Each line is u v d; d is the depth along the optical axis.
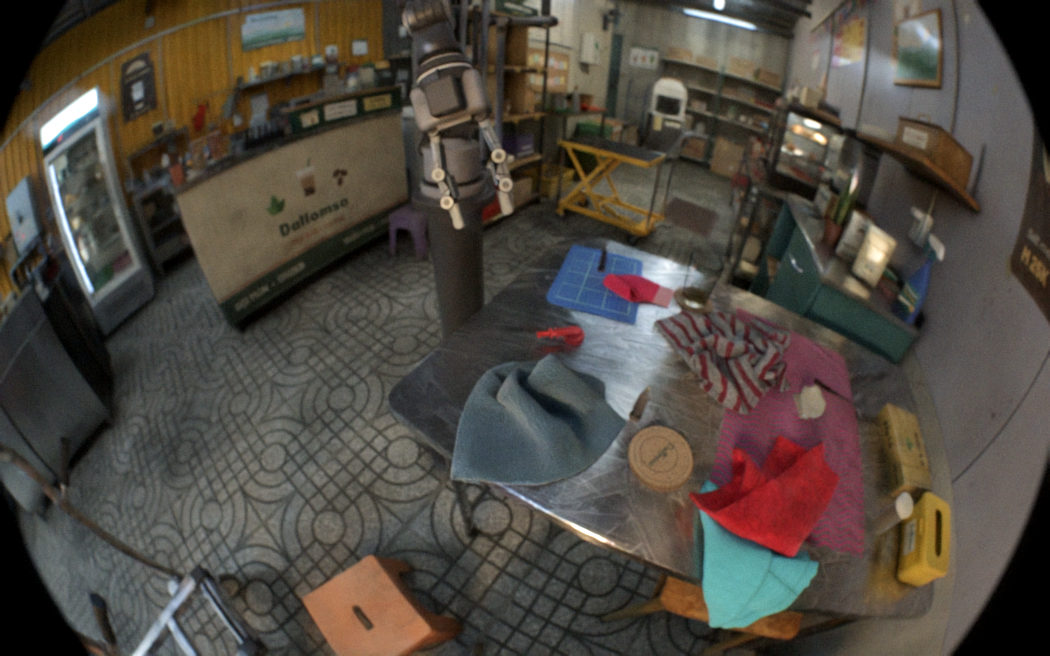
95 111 0.622
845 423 0.403
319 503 0.931
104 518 0.447
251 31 1.904
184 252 2.317
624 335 0.577
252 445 1.046
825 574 0.222
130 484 0.670
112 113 0.984
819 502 0.293
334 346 1.522
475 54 1.596
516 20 0.610
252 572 0.663
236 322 1.452
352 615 0.494
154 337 1.407
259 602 0.589
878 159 0.793
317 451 1.088
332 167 1.678
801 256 0.916
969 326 0.288
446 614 0.713
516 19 0.609
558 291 0.664
